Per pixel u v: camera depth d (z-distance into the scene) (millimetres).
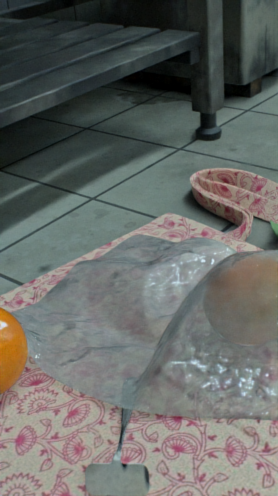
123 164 1001
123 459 491
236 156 990
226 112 1163
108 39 981
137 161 1006
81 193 924
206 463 481
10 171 1015
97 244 795
